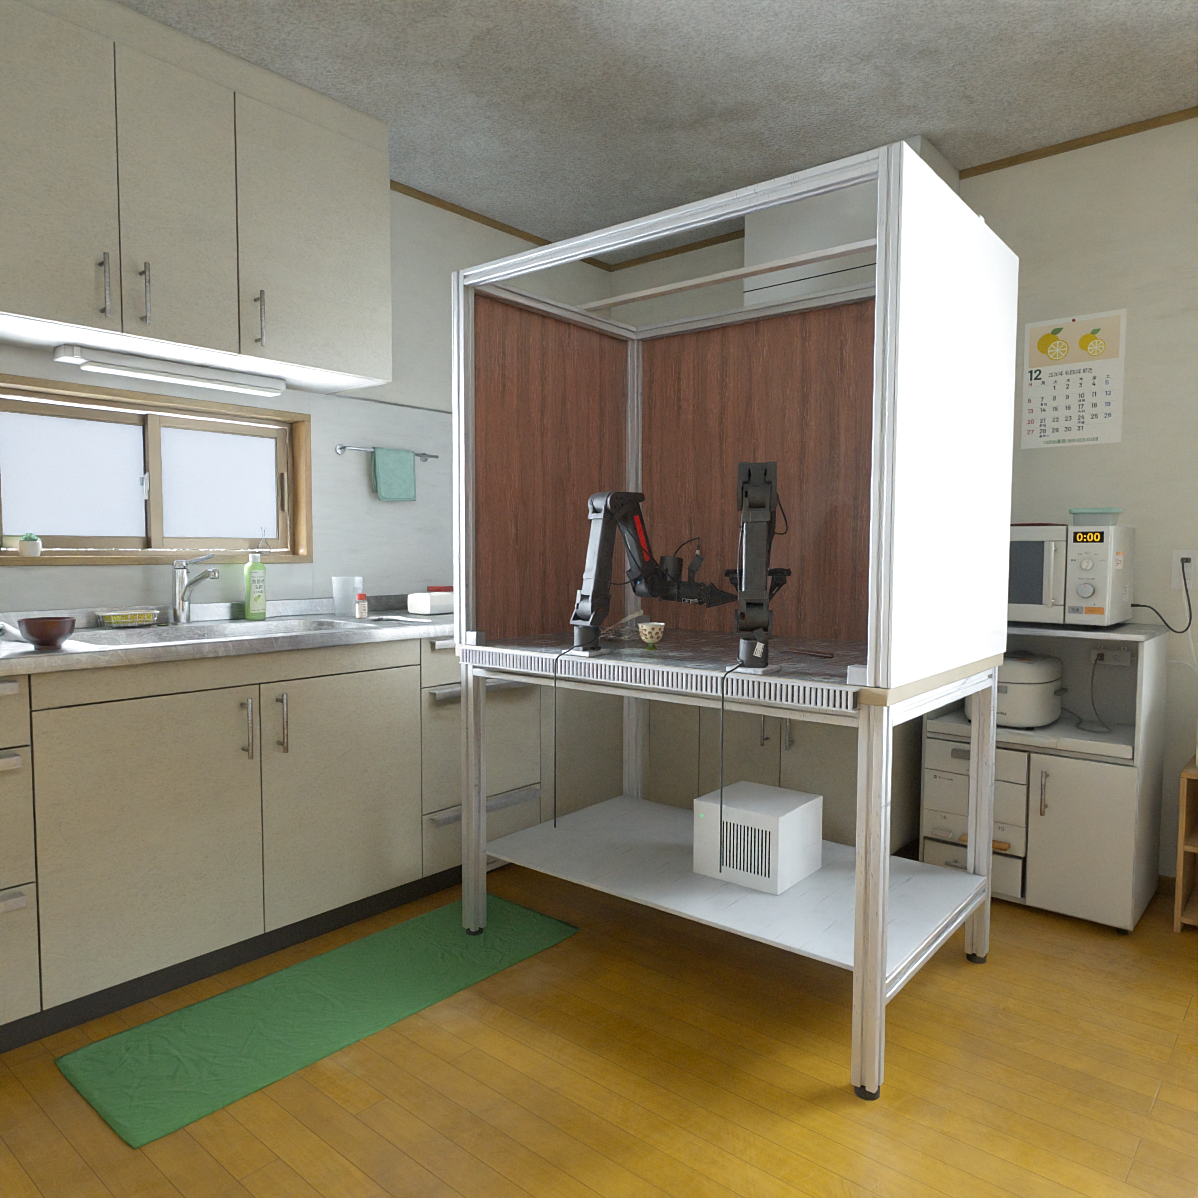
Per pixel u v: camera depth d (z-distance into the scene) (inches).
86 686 74.47
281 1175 59.06
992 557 83.65
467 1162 60.39
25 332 84.37
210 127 90.49
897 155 62.28
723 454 108.53
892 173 62.56
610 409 113.19
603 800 127.52
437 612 117.32
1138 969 88.72
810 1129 63.98
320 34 88.90
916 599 67.83
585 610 84.71
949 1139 62.96
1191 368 104.16
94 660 73.96
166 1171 59.39
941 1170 59.80
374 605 123.95
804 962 89.92
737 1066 71.75
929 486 69.07
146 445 103.89
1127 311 108.17
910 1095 68.03
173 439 105.97
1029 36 88.73
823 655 82.61
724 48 91.08
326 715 92.17
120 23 83.98
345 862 94.71
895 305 62.85
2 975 70.66
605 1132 63.56
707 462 110.03
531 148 113.98
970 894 84.78
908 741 114.44
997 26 87.06
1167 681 107.12
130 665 77.10
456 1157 60.88
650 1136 63.14
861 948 67.06
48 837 72.76
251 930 86.80
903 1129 64.02
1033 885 101.51
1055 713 106.54
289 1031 76.27
